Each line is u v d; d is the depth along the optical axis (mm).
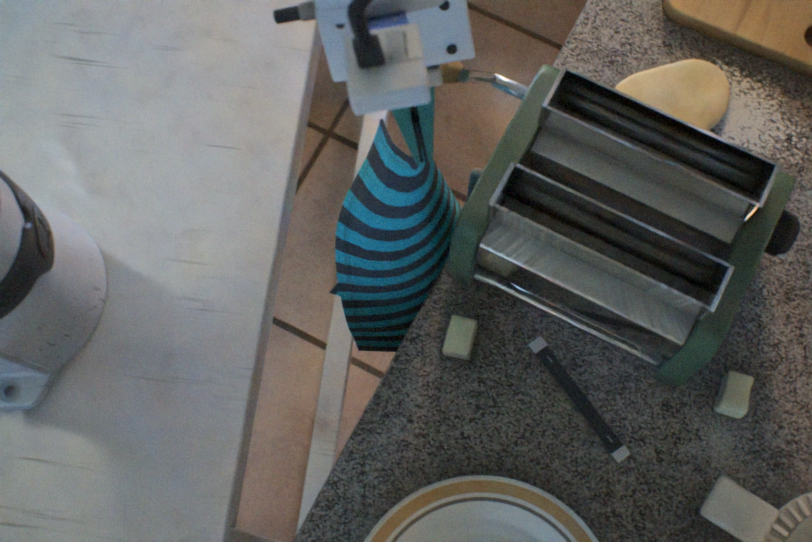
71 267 782
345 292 857
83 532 778
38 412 803
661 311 724
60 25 899
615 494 794
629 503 792
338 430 1577
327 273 1780
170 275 835
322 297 1767
